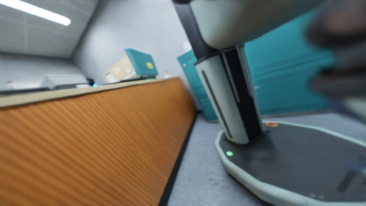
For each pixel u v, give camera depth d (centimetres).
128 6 117.1
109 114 41.1
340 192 24.4
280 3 14.9
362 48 6.5
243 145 46.3
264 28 21.6
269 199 30.9
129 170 40.3
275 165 35.0
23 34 132.6
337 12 6.3
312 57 59.0
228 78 35.4
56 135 27.1
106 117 39.7
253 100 42.6
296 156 35.4
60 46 174.4
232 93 37.6
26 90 27.7
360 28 6.1
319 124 65.1
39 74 170.2
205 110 108.8
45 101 27.5
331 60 57.0
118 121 43.3
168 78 105.2
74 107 32.3
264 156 39.4
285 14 17.1
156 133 61.4
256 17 17.4
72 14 130.1
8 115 22.2
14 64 151.7
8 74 144.3
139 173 43.5
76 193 26.7
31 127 24.2
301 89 68.9
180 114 101.7
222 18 19.8
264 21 18.0
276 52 63.5
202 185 54.4
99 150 34.1
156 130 62.4
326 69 10.0
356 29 6.2
